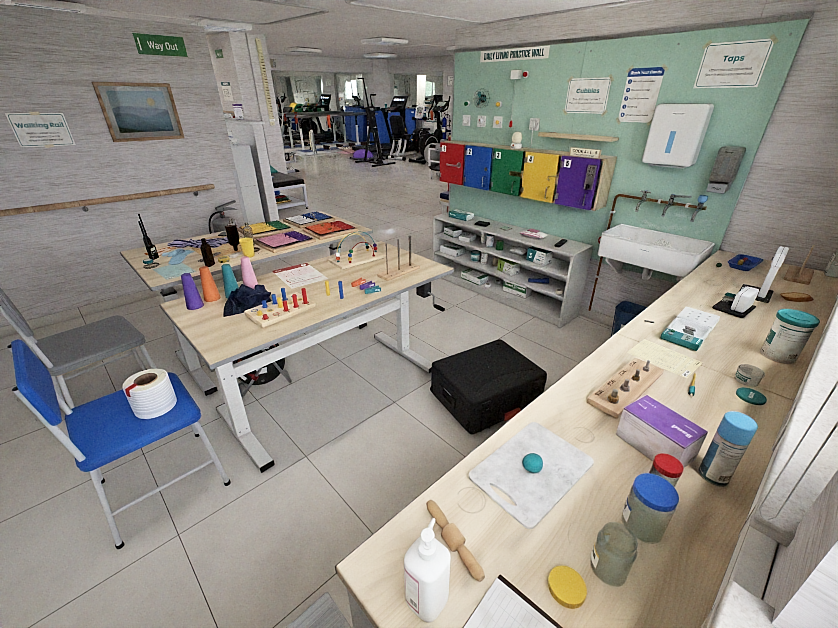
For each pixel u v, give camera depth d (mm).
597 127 2807
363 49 9845
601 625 775
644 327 1725
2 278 3033
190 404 1787
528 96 3090
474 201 3803
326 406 2436
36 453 2148
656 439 1080
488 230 3444
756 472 1080
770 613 557
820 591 490
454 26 6252
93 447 1579
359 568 864
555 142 3054
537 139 3149
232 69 7219
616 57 2593
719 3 2204
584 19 2682
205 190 3726
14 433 2273
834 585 477
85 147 3084
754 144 2259
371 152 11160
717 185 2352
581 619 783
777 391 1364
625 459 1114
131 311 3494
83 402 2487
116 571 1624
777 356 1500
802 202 2221
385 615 788
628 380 1314
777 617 537
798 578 529
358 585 835
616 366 1484
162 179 3475
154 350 2972
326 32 6898
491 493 1010
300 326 1820
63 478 2009
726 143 2341
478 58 3291
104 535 1753
